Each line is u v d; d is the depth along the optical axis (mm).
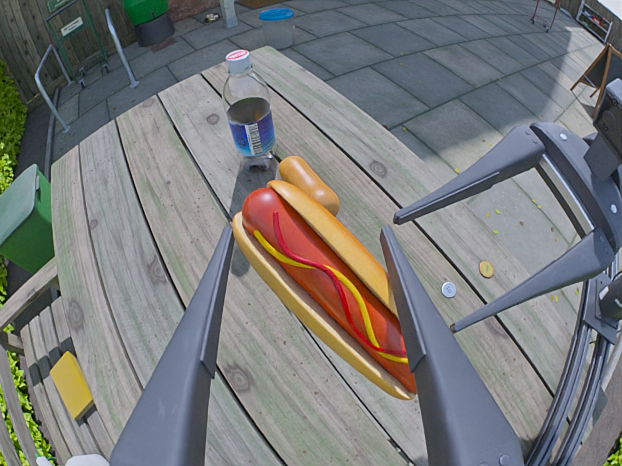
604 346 314
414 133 1603
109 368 364
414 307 111
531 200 1385
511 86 1949
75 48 2061
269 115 442
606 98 97
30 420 710
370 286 139
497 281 424
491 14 3032
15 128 1737
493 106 1777
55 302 703
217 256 132
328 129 582
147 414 72
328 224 139
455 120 1673
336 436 330
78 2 1643
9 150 1634
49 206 829
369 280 139
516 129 169
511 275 427
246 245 138
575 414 286
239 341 394
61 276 437
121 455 58
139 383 364
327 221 140
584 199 142
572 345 347
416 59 2038
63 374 572
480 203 1374
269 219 135
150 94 1905
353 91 1793
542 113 1799
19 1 989
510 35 2638
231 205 500
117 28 2257
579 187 143
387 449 317
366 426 335
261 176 527
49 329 659
